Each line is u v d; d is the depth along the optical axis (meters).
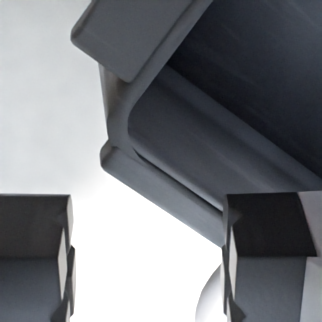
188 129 0.157
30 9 0.180
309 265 0.091
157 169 0.116
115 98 0.112
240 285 0.094
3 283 0.093
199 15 0.109
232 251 0.097
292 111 0.191
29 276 0.093
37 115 0.188
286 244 0.094
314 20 0.184
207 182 0.121
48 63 0.184
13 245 0.094
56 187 0.195
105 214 0.199
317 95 0.191
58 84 0.186
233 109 0.190
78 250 0.202
